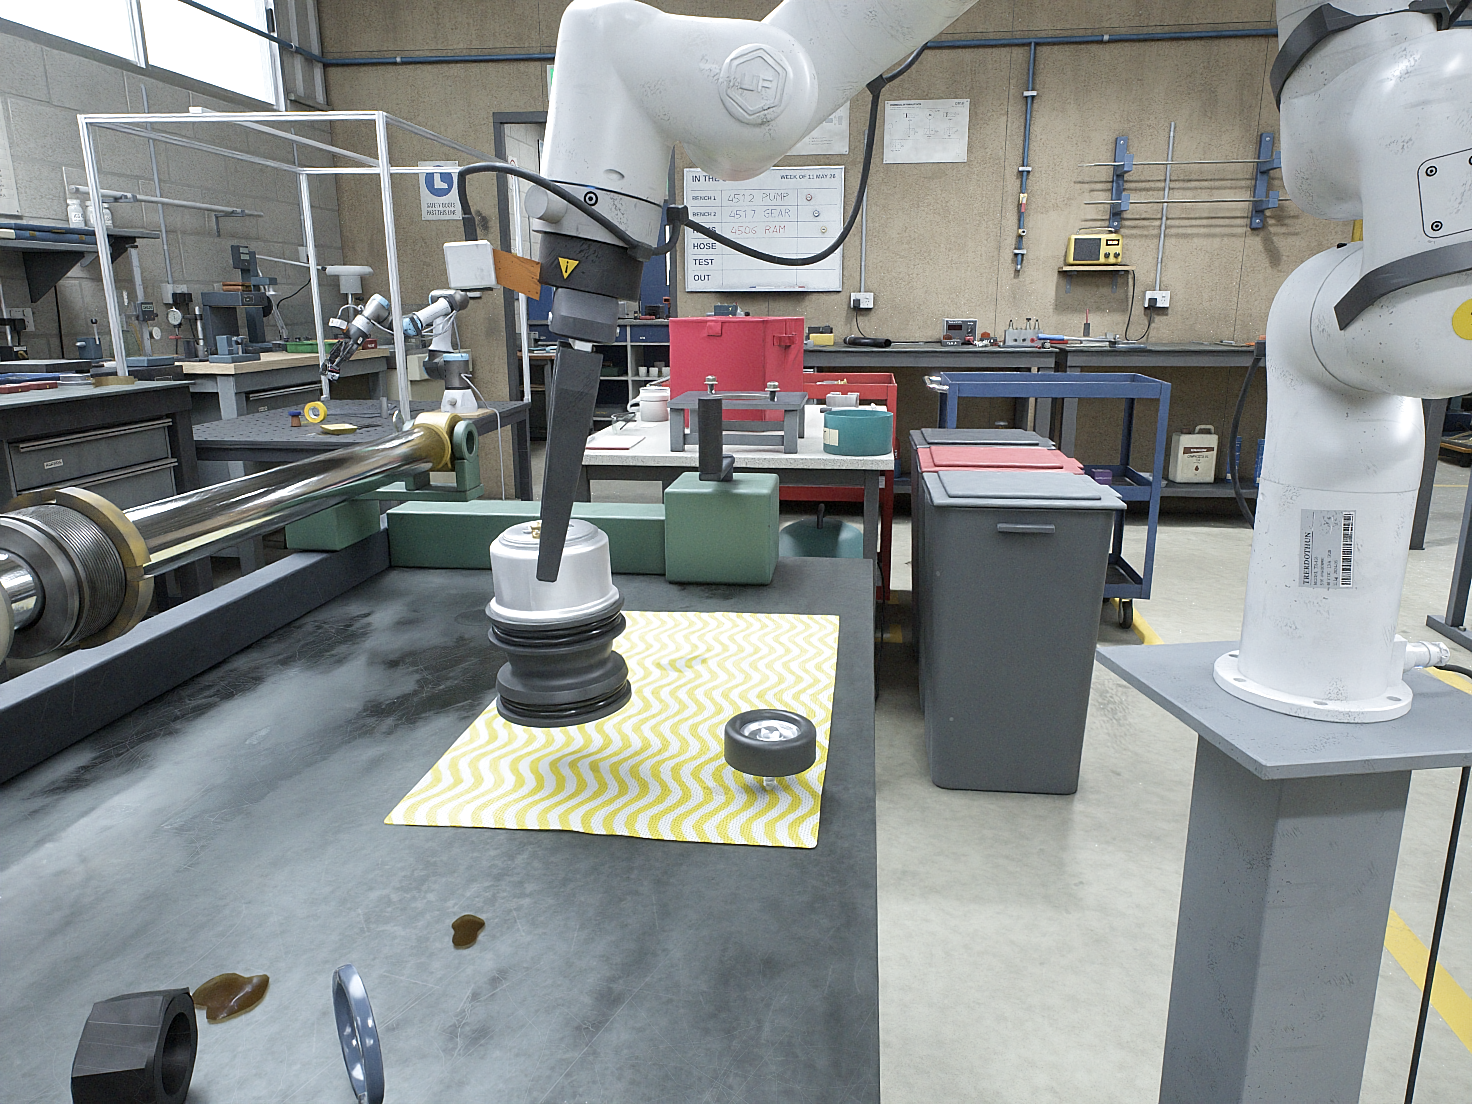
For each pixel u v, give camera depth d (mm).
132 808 655
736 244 651
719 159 609
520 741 746
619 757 719
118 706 791
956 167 5229
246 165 4833
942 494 2299
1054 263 5282
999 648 2311
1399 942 1855
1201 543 4827
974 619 2299
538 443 8192
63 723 738
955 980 1750
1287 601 707
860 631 994
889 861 2116
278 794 672
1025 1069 1550
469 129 5475
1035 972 1771
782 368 2668
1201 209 5140
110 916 541
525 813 642
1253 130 5029
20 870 585
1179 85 5020
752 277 5467
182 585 3052
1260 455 5078
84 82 3841
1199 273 5212
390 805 656
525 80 5381
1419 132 556
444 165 5531
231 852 602
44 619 552
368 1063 389
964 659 2327
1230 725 688
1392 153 563
